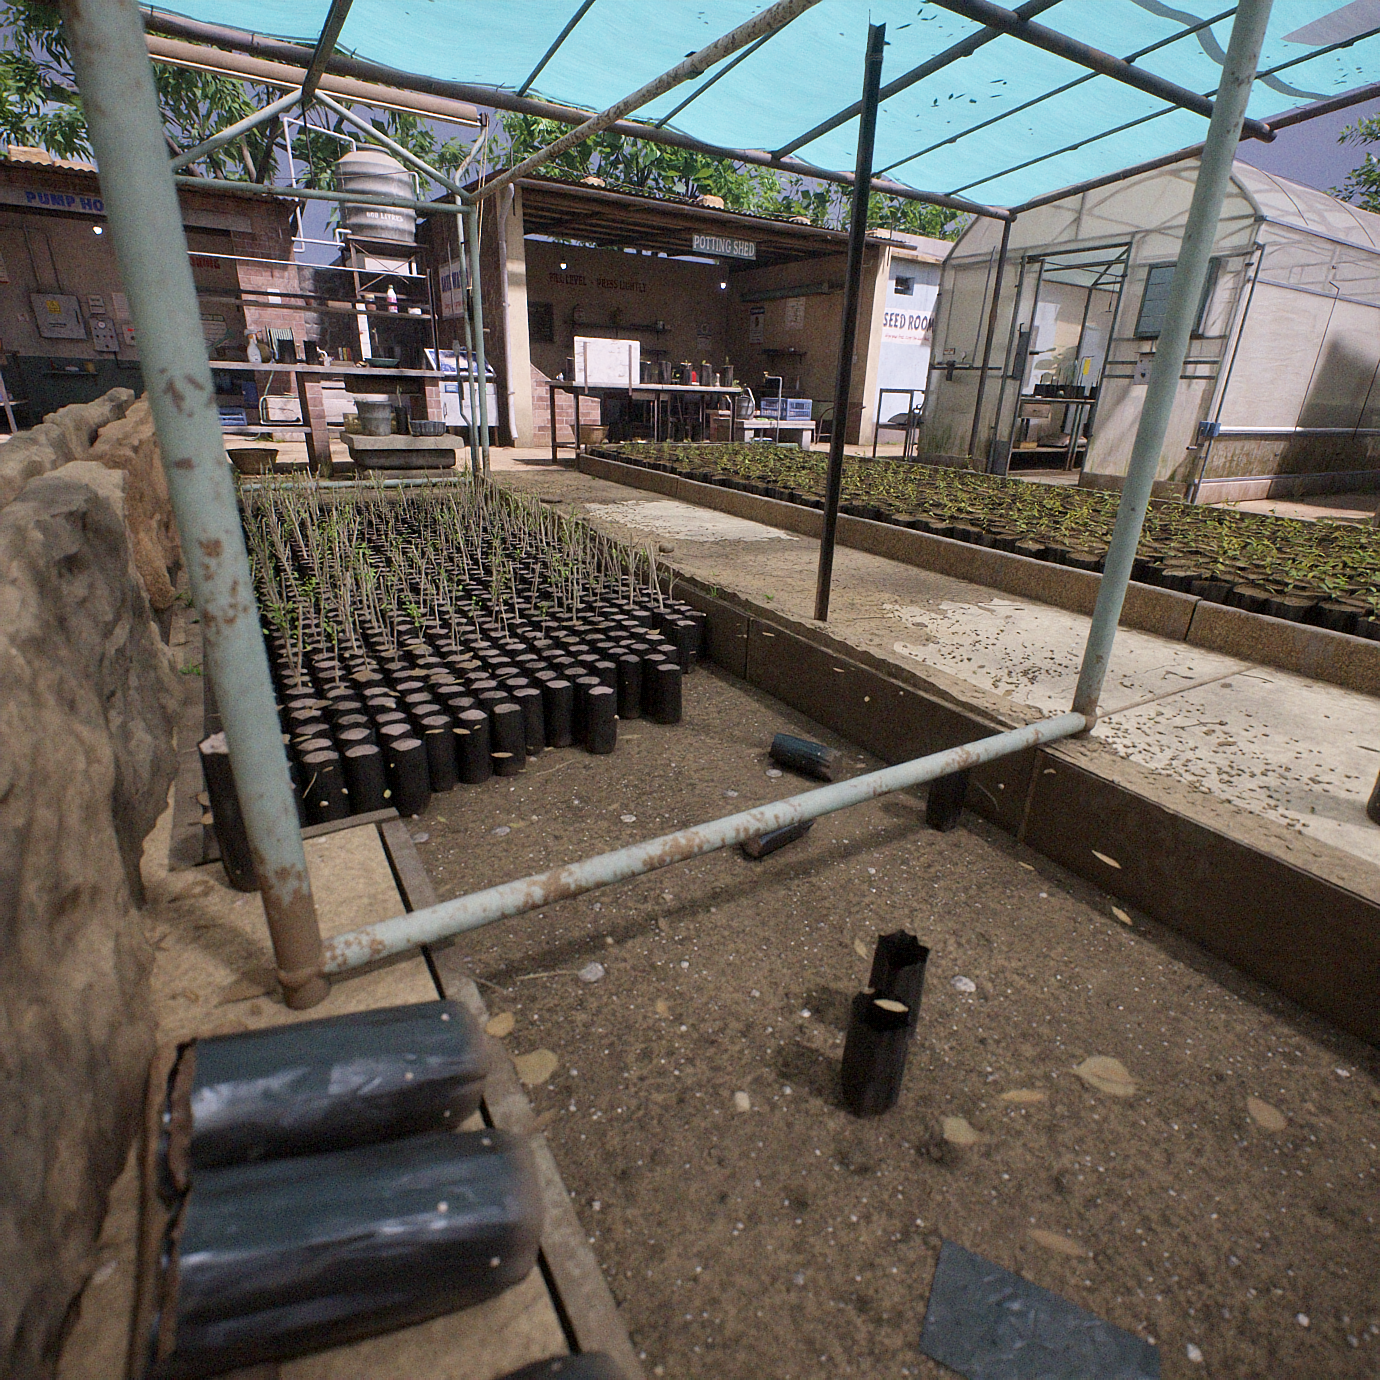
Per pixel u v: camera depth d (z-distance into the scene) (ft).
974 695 6.643
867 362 36.537
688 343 44.828
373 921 3.700
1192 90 15.334
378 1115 2.347
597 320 41.564
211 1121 2.056
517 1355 2.077
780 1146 3.557
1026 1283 3.036
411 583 10.461
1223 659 8.023
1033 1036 4.225
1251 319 18.880
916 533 11.725
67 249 29.762
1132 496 5.262
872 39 6.734
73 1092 2.133
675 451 22.320
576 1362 1.755
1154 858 5.140
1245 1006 4.502
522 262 26.984
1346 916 4.241
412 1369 2.038
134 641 4.993
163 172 2.117
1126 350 20.963
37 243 29.274
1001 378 24.727
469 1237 1.999
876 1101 3.652
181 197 25.193
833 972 4.631
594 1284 2.250
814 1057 4.036
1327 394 22.331
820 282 38.340
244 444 26.554
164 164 2.118
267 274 27.070
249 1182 1.872
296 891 2.988
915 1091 3.859
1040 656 7.887
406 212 32.681
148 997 3.191
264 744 2.738
